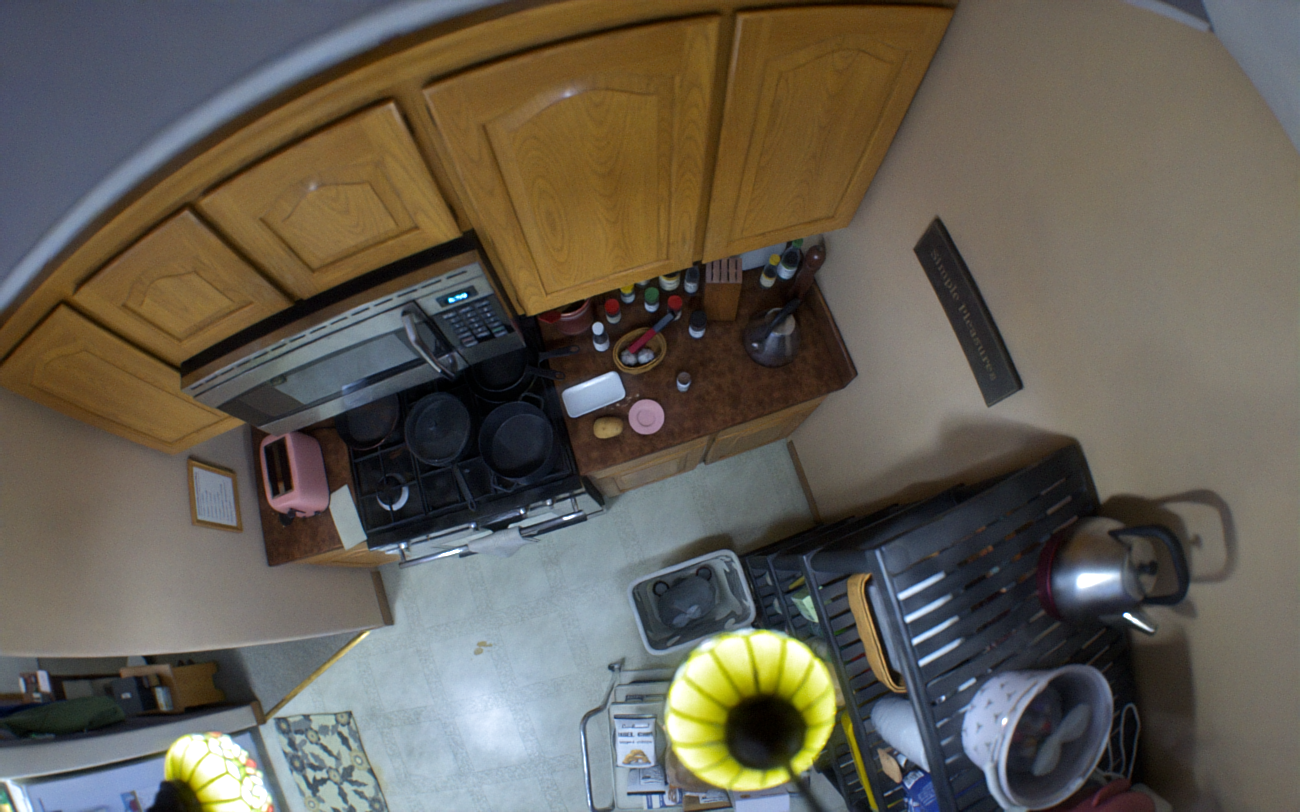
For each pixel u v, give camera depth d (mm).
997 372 977
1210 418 492
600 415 1720
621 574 2447
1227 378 450
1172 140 434
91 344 643
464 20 546
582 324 1741
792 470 2600
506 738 2193
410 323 985
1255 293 374
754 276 1871
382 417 1667
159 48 131
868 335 1533
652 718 1461
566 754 2181
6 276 149
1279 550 363
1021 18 592
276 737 2079
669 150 917
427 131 695
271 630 1414
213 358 872
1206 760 441
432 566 2427
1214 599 490
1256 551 408
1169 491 591
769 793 1364
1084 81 539
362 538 1579
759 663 465
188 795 349
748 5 657
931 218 1063
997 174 815
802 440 2411
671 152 924
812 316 1832
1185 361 525
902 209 1158
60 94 105
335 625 1837
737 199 1123
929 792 850
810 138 981
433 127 692
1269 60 168
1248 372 410
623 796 1498
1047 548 721
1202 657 503
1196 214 439
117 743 1025
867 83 856
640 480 2244
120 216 478
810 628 1442
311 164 623
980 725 603
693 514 2534
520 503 1634
